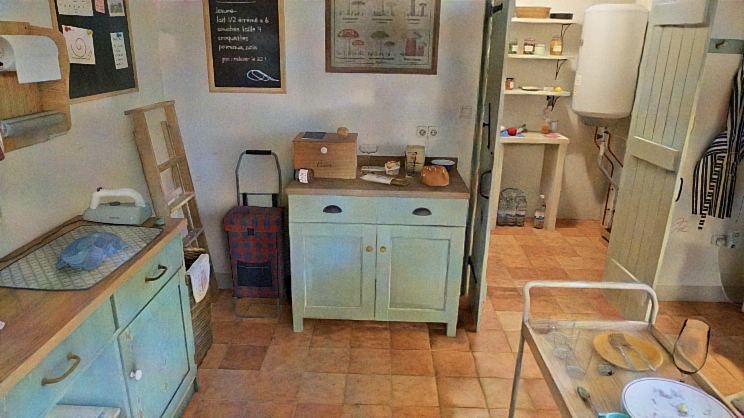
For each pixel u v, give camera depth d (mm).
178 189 2956
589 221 4758
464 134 2961
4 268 1574
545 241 4244
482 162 2896
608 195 4557
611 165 4584
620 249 3072
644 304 2798
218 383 2397
